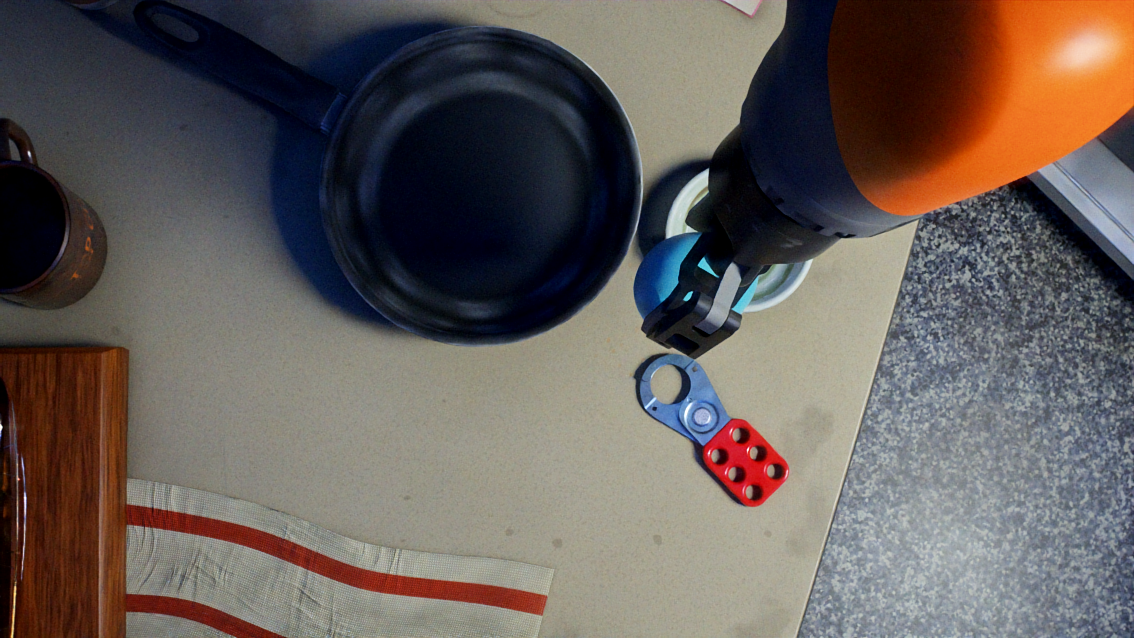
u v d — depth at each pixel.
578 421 1.058
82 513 1.011
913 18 0.602
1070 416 1.794
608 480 1.053
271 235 1.074
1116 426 1.792
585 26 1.089
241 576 1.047
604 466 1.055
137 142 1.082
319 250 1.072
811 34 0.648
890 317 1.065
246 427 1.059
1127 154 1.650
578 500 1.052
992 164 0.628
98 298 1.070
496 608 1.042
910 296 1.811
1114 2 0.589
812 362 1.061
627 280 1.068
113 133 1.083
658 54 1.086
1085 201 1.682
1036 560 1.776
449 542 1.050
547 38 1.088
